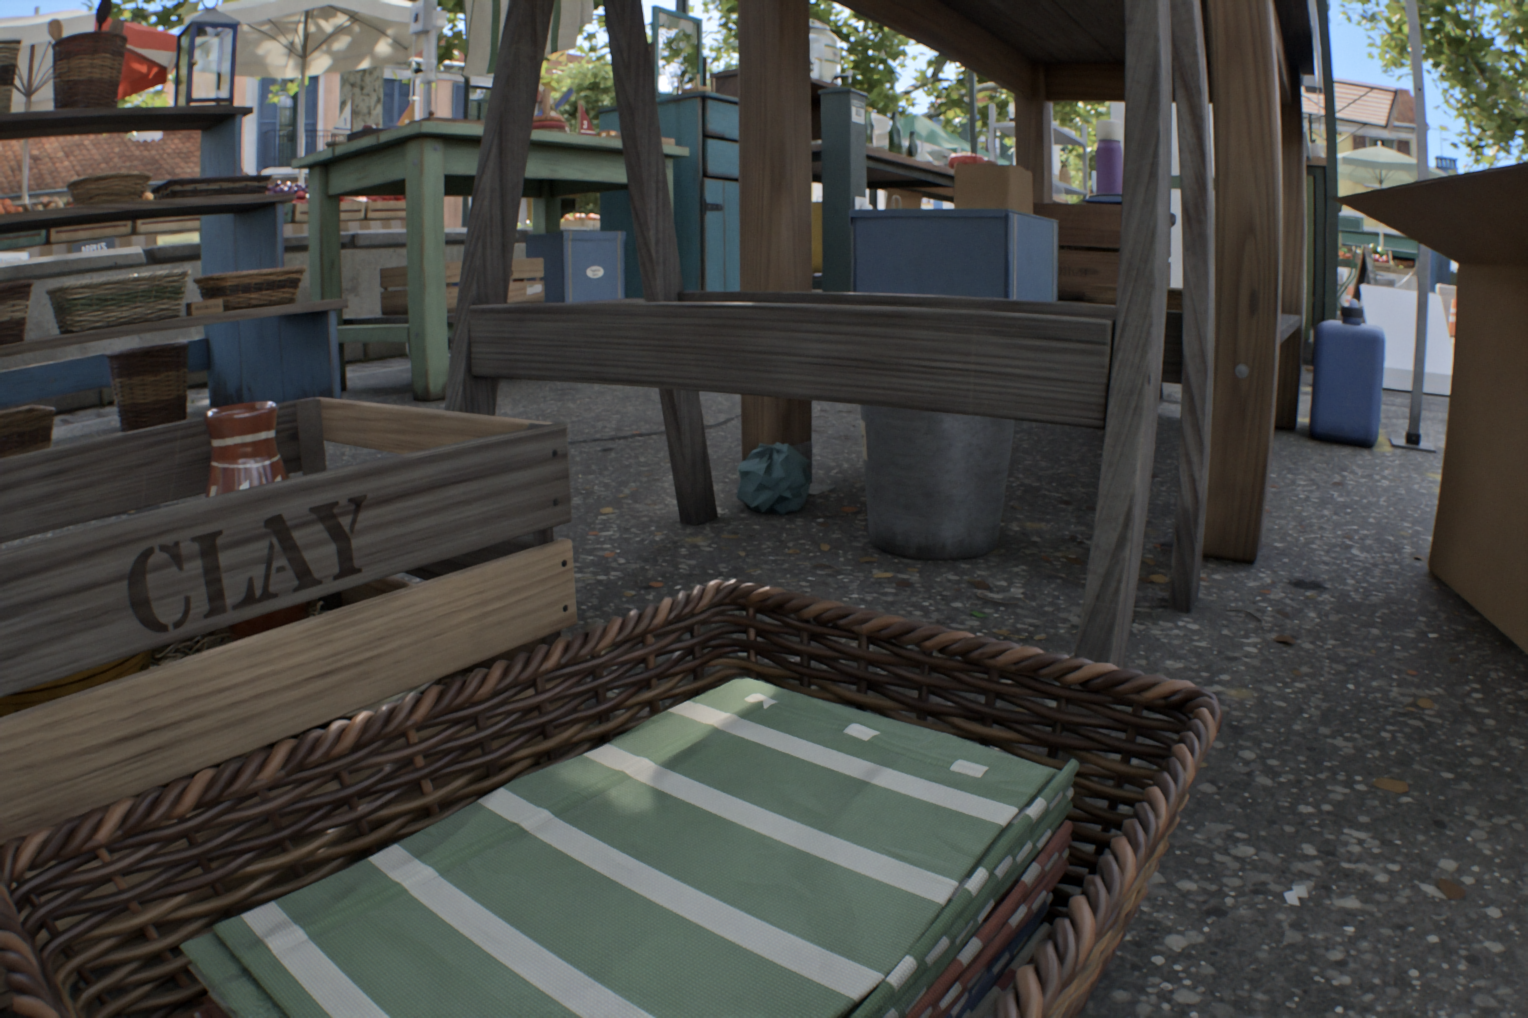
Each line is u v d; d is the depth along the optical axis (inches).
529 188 115.07
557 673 15.82
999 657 15.45
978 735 15.78
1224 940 14.43
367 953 9.22
